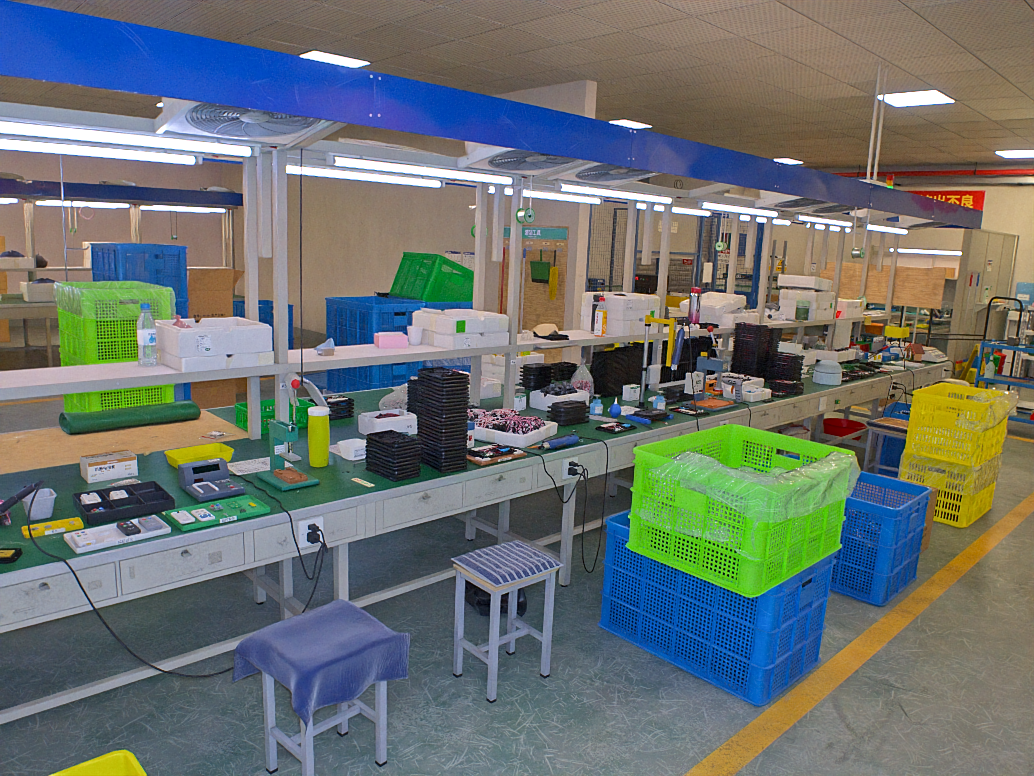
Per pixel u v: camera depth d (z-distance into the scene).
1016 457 6.270
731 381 4.293
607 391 4.290
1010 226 10.968
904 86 6.524
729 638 2.703
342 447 2.863
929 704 2.686
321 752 2.315
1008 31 4.755
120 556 1.960
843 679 2.840
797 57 5.807
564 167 3.221
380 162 3.121
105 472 2.492
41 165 11.443
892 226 6.274
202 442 3.012
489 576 2.555
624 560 3.104
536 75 6.953
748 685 2.661
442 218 8.823
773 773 2.302
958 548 4.198
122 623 3.009
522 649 2.981
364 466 2.793
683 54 5.929
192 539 2.090
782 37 5.290
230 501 2.345
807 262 6.179
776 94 7.218
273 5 5.063
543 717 2.549
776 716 2.596
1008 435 7.083
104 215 12.200
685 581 2.886
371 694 2.634
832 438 6.173
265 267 12.405
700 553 2.535
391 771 2.248
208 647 2.622
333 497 2.447
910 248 11.740
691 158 3.260
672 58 6.075
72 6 5.141
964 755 2.399
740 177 3.551
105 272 5.045
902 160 11.342
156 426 3.220
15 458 2.682
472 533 4.036
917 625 3.284
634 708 2.620
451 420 2.734
